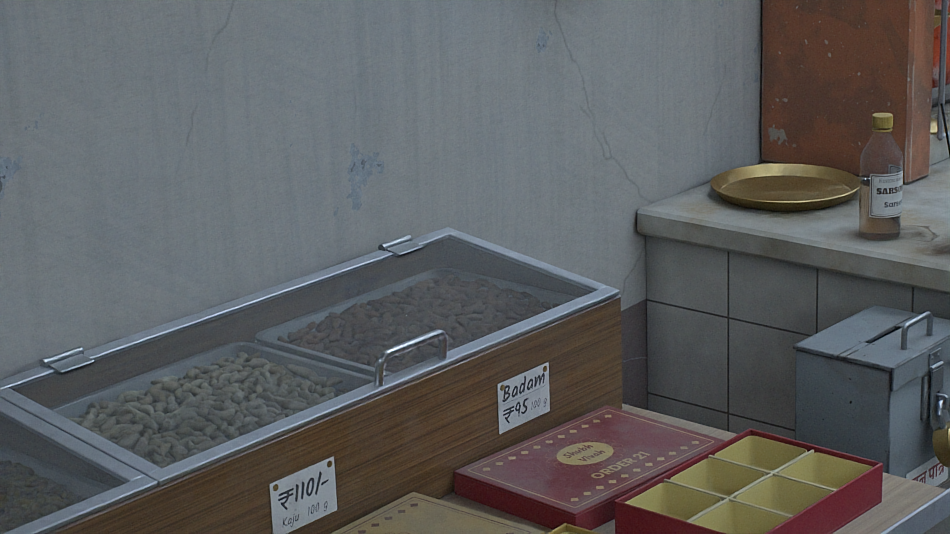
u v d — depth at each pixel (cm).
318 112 242.2
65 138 214.1
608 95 285.7
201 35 226.1
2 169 208.6
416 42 253.3
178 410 212.1
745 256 286.9
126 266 223.5
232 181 233.5
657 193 299.0
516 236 275.3
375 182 252.0
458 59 259.9
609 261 292.7
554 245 282.1
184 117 226.3
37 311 215.2
